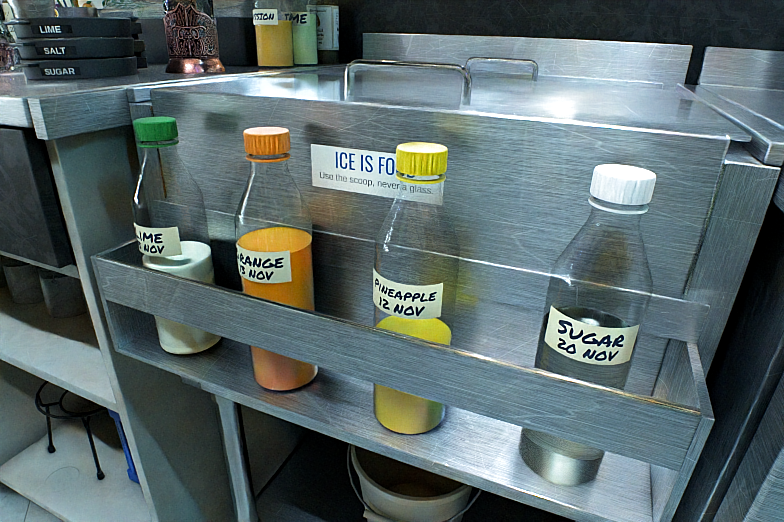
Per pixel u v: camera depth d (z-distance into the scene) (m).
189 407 0.742
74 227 0.518
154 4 1.069
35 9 0.945
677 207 0.347
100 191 0.536
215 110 0.479
